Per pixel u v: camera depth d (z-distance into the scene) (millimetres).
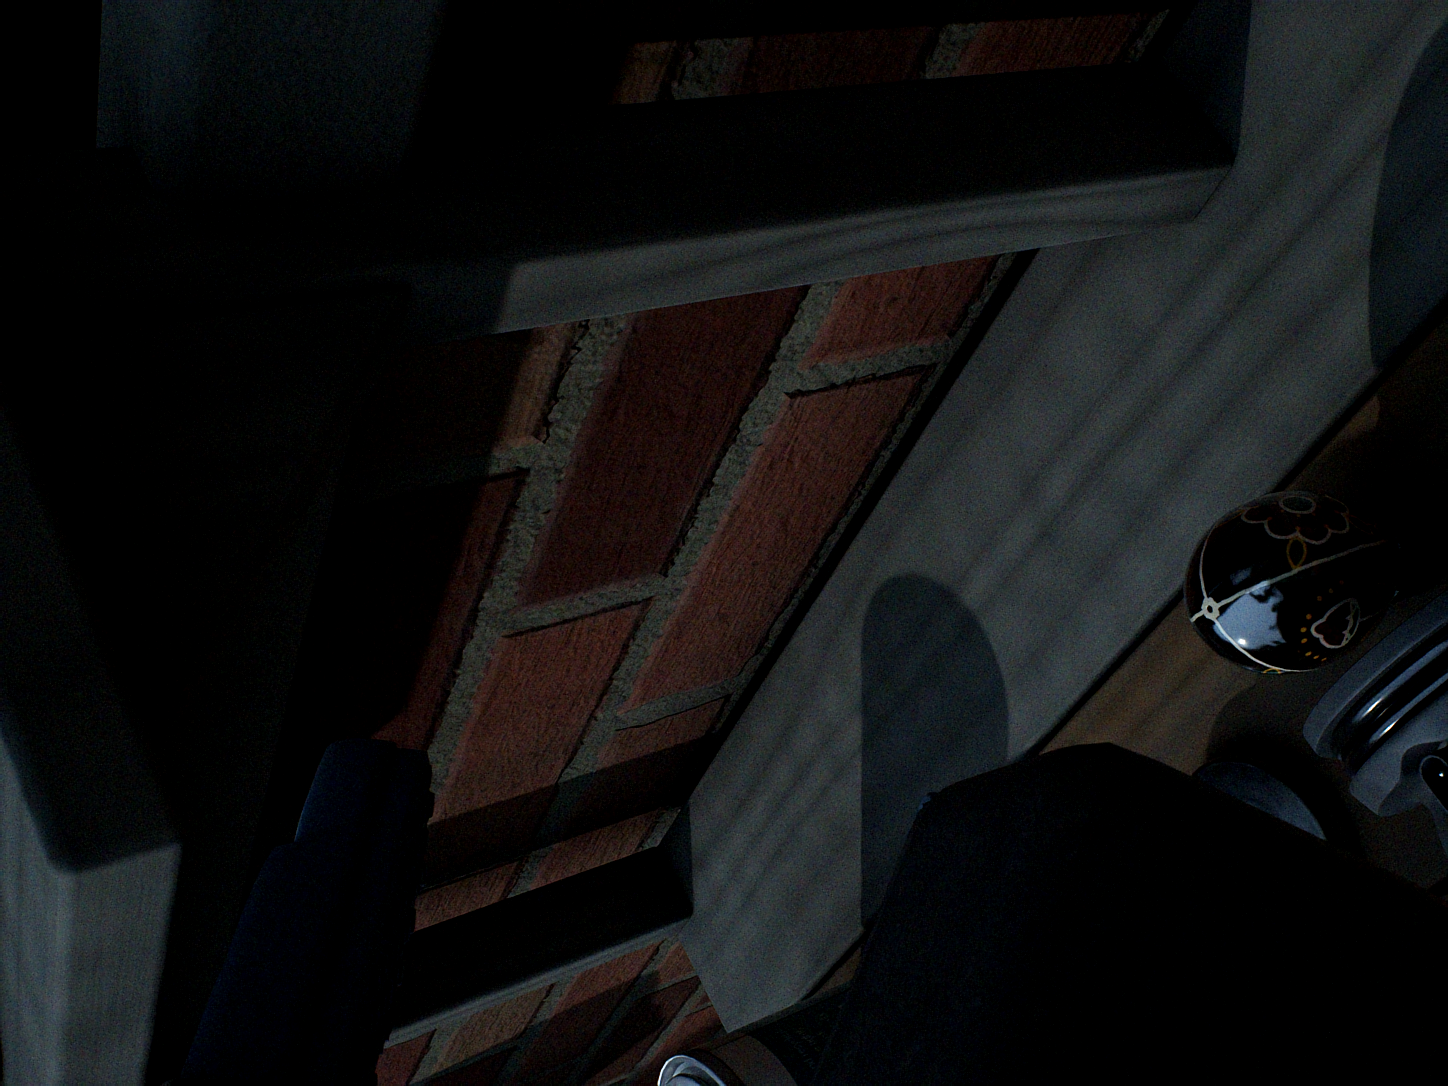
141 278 308
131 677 270
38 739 235
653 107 384
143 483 289
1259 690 501
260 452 301
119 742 239
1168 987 60
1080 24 474
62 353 297
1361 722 361
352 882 162
